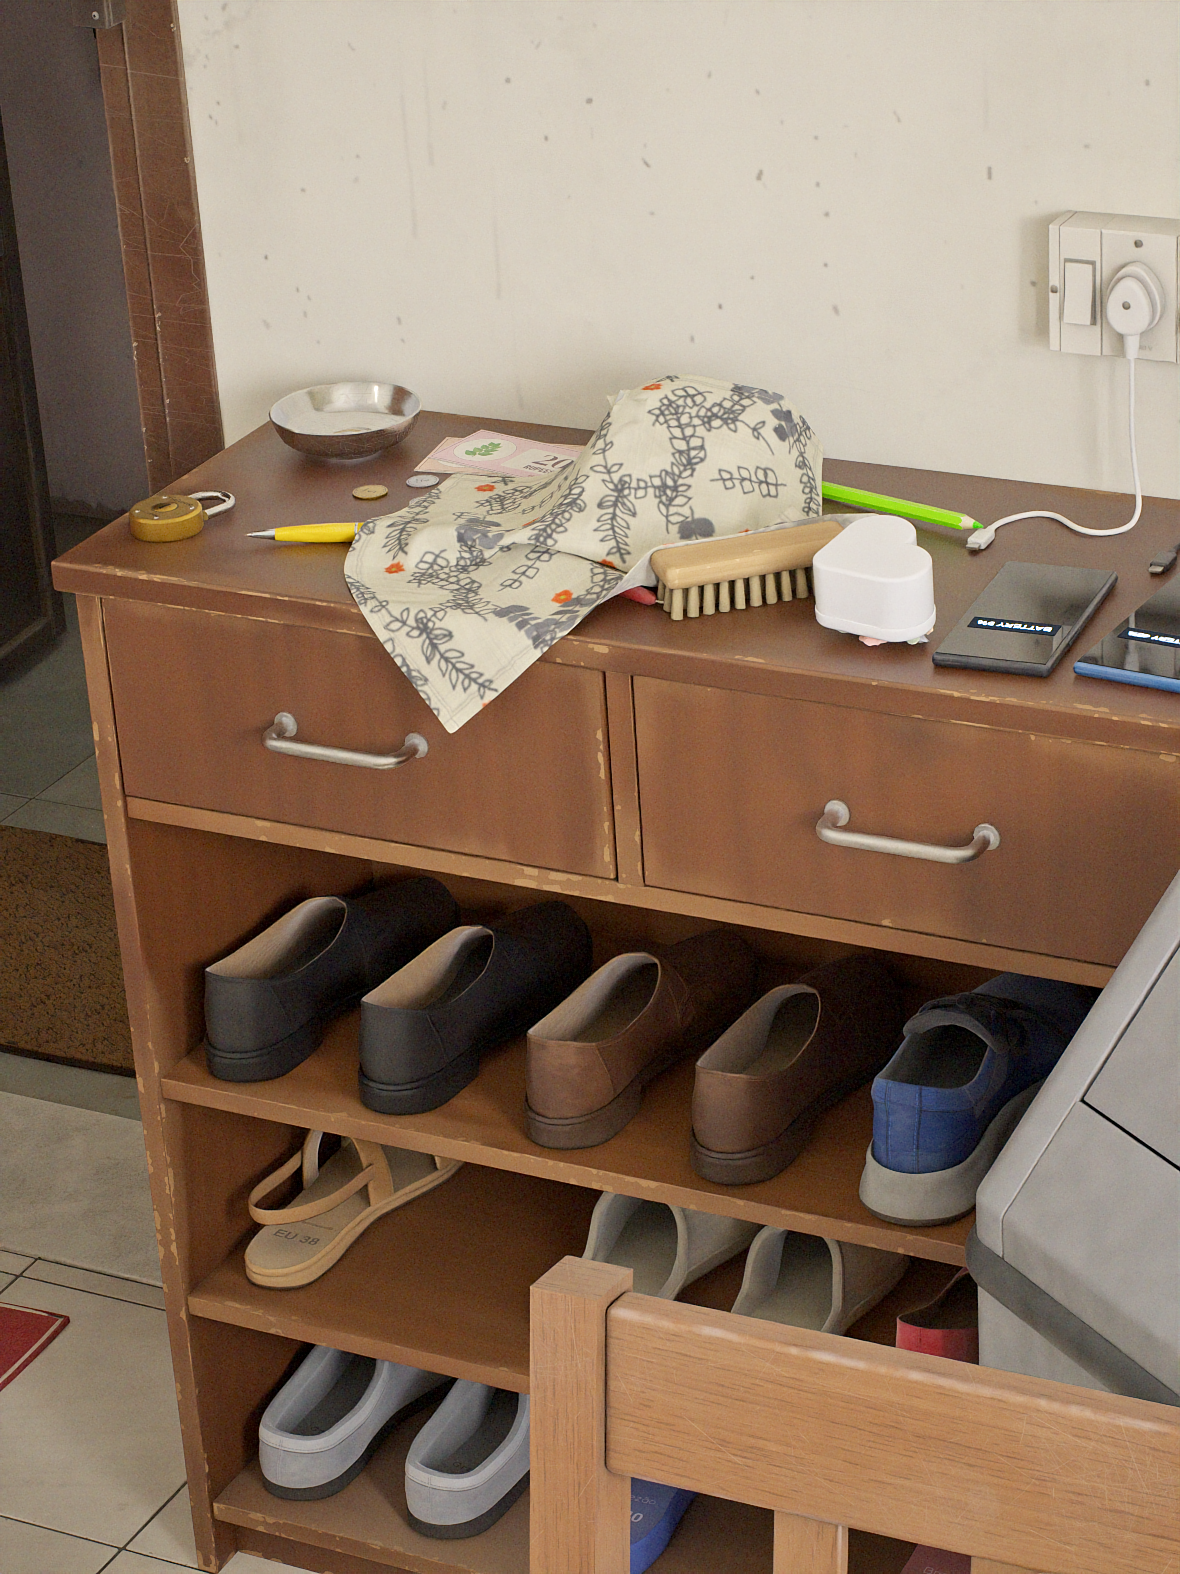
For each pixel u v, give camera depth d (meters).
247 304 2.882
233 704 2.614
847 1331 2.780
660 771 2.478
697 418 2.586
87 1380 3.228
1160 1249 2.061
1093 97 2.512
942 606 2.458
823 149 2.615
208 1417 2.930
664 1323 1.660
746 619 2.457
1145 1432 1.572
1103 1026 2.156
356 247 2.817
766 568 2.462
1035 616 2.411
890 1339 2.768
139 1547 3.015
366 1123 2.722
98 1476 3.104
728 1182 2.608
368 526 2.605
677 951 2.834
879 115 2.586
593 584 2.499
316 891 2.961
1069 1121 2.145
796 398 2.704
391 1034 2.699
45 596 4.579
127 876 2.722
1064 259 2.529
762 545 2.472
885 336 2.653
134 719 2.659
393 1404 3.015
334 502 2.685
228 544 2.626
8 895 4.026
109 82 2.855
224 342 2.906
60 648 4.640
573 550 2.526
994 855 2.391
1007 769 2.361
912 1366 1.618
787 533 2.488
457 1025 2.735
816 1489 1.649
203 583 2.567
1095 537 2.547
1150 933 2.160
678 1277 2.809
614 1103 2.673
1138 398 2.586
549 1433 1.693
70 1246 3.412
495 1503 2.902
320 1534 2.914
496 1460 2.890
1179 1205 2.064
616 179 2.697
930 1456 1.620
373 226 2.803
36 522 4.539
